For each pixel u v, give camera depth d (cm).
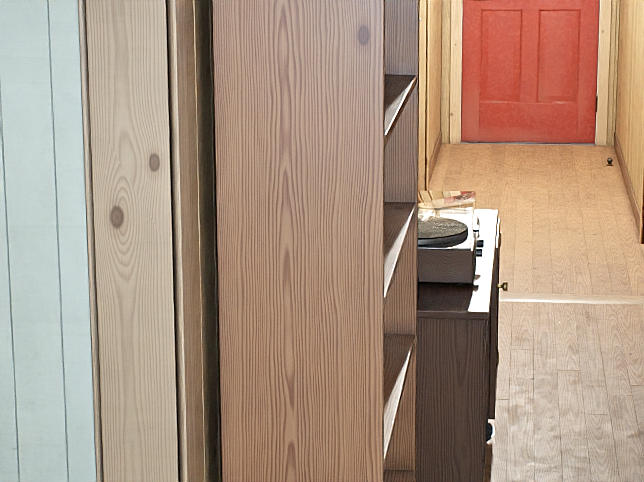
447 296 425.1
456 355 415.1
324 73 270.8
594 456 510.4
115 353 259.0
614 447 518.0
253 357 283.3
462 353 414.8
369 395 282.3
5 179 270.0
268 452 286.8
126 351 258.7
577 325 651.5
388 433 307.3
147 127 250.2
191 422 264.5
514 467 501.4
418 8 354.1
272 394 284.3
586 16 1034.1
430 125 948.2
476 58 1048.2
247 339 282.7
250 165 275.7
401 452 377.1
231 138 275.1
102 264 256.0
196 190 272.2
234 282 280.6
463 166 983.3
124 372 259.5
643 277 724.3
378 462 284.8
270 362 283.1
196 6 268.9
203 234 278.9
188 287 259.6
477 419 418.2
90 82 249.7
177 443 261.4
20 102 266.7
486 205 873.9
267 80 272.2
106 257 255.6
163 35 246.7
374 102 270.8
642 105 815.0
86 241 270.6
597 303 682.8
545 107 1049.9
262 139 274.5
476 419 418.3
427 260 432.7
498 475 495.1
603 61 1037.6
